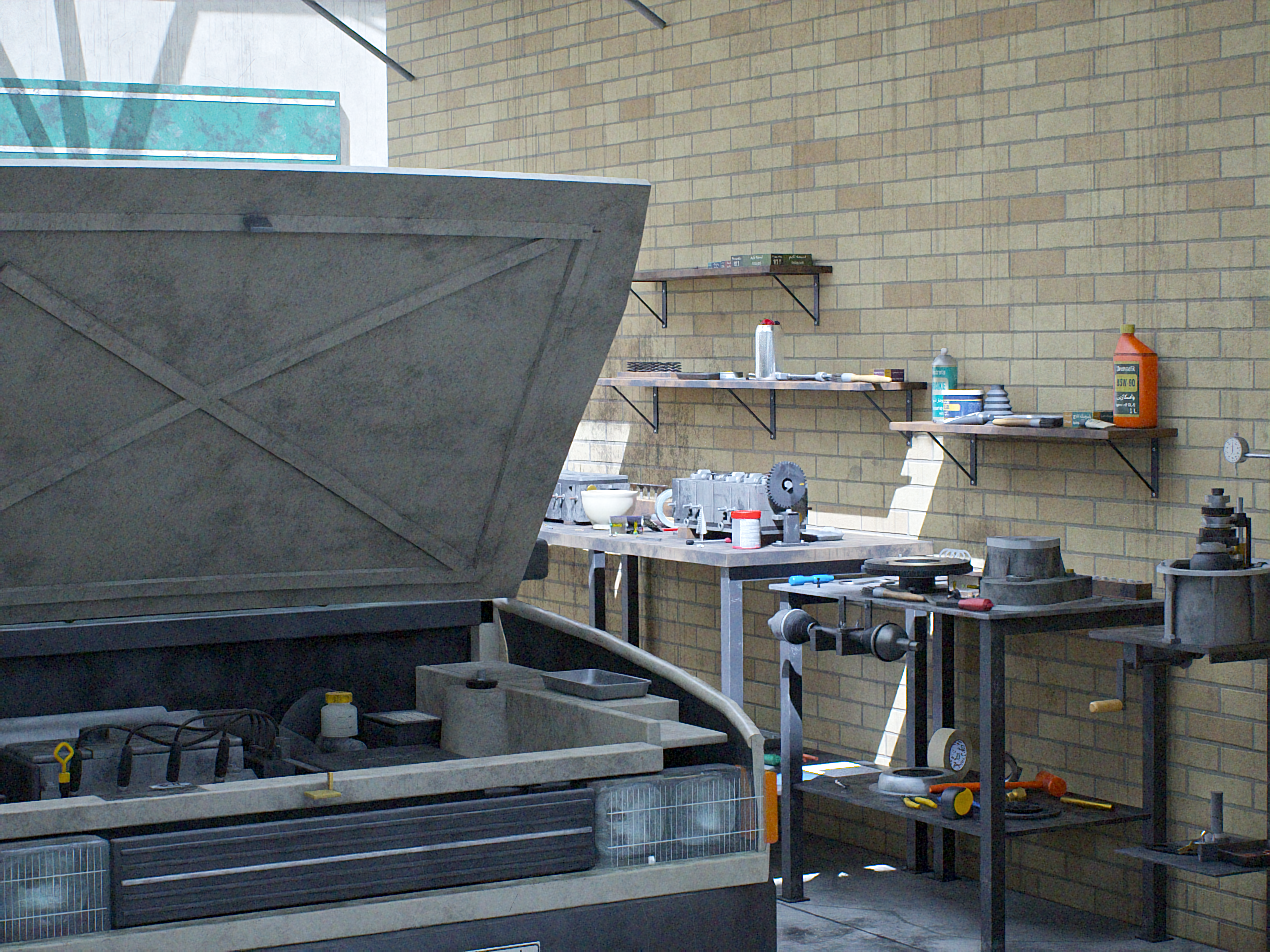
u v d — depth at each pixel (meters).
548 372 4.775
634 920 4.160
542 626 5.051
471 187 4.376
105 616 4.764
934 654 6.858
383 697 5.137
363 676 5.114
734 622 6.649
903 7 7.004
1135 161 6.224
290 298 4.428
